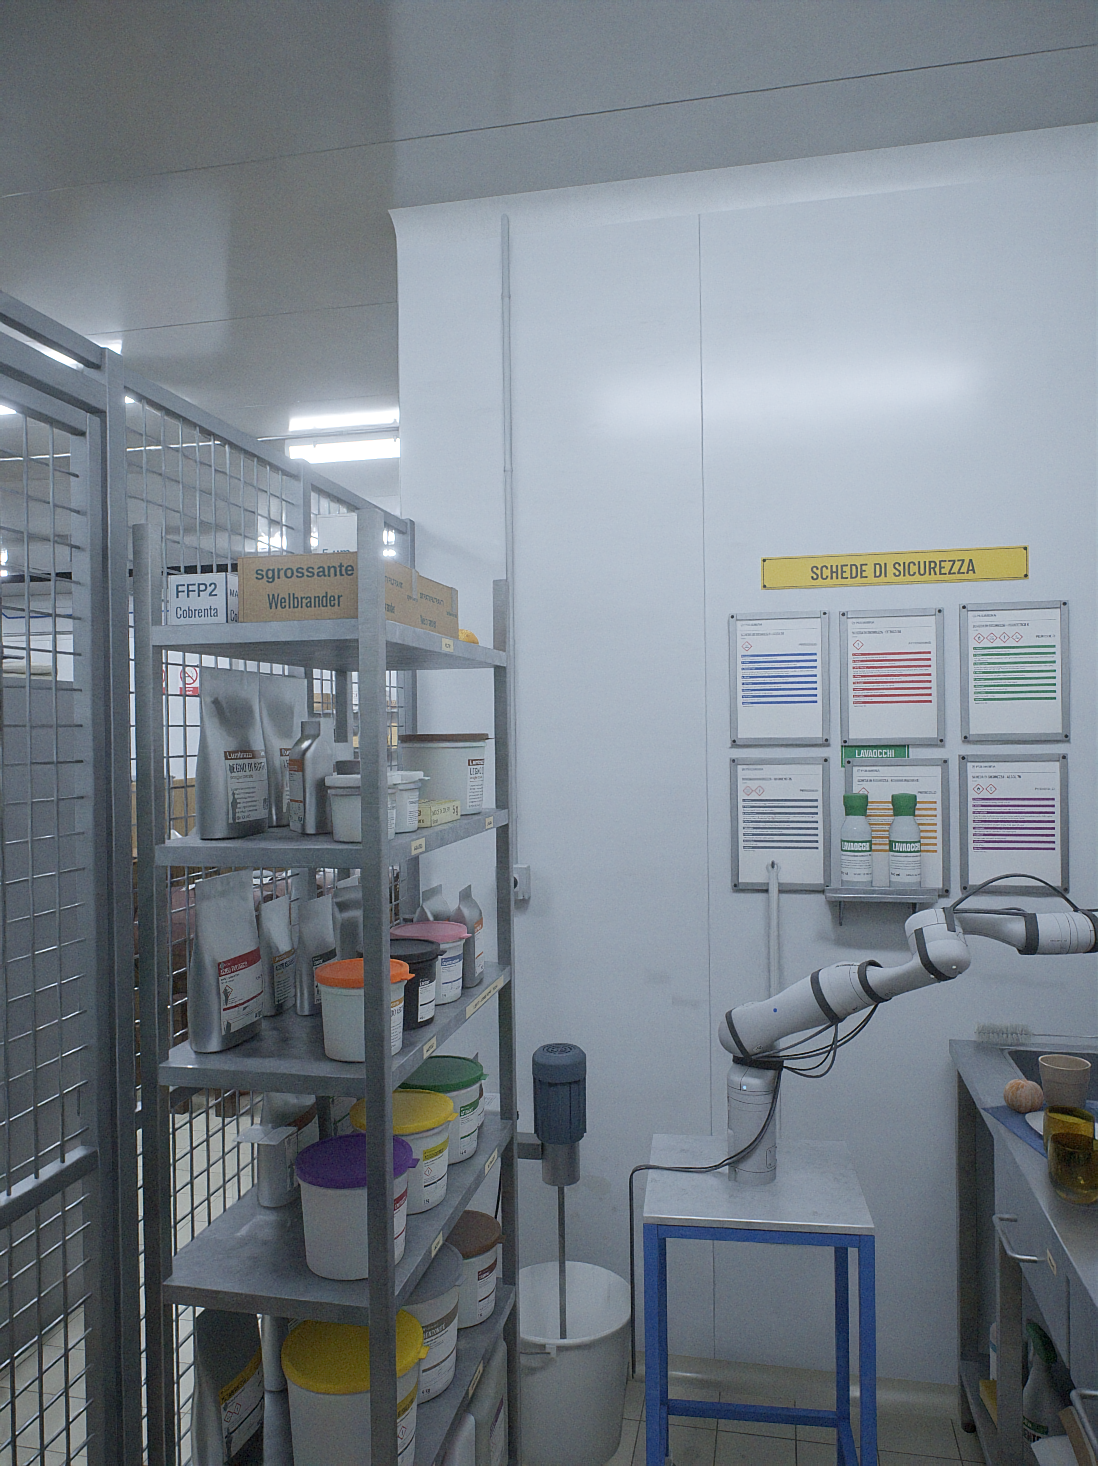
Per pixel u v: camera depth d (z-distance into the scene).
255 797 1.623
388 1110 1.438
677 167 2.497
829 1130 2.530
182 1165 3.922
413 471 2.743
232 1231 1.656
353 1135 1.651
